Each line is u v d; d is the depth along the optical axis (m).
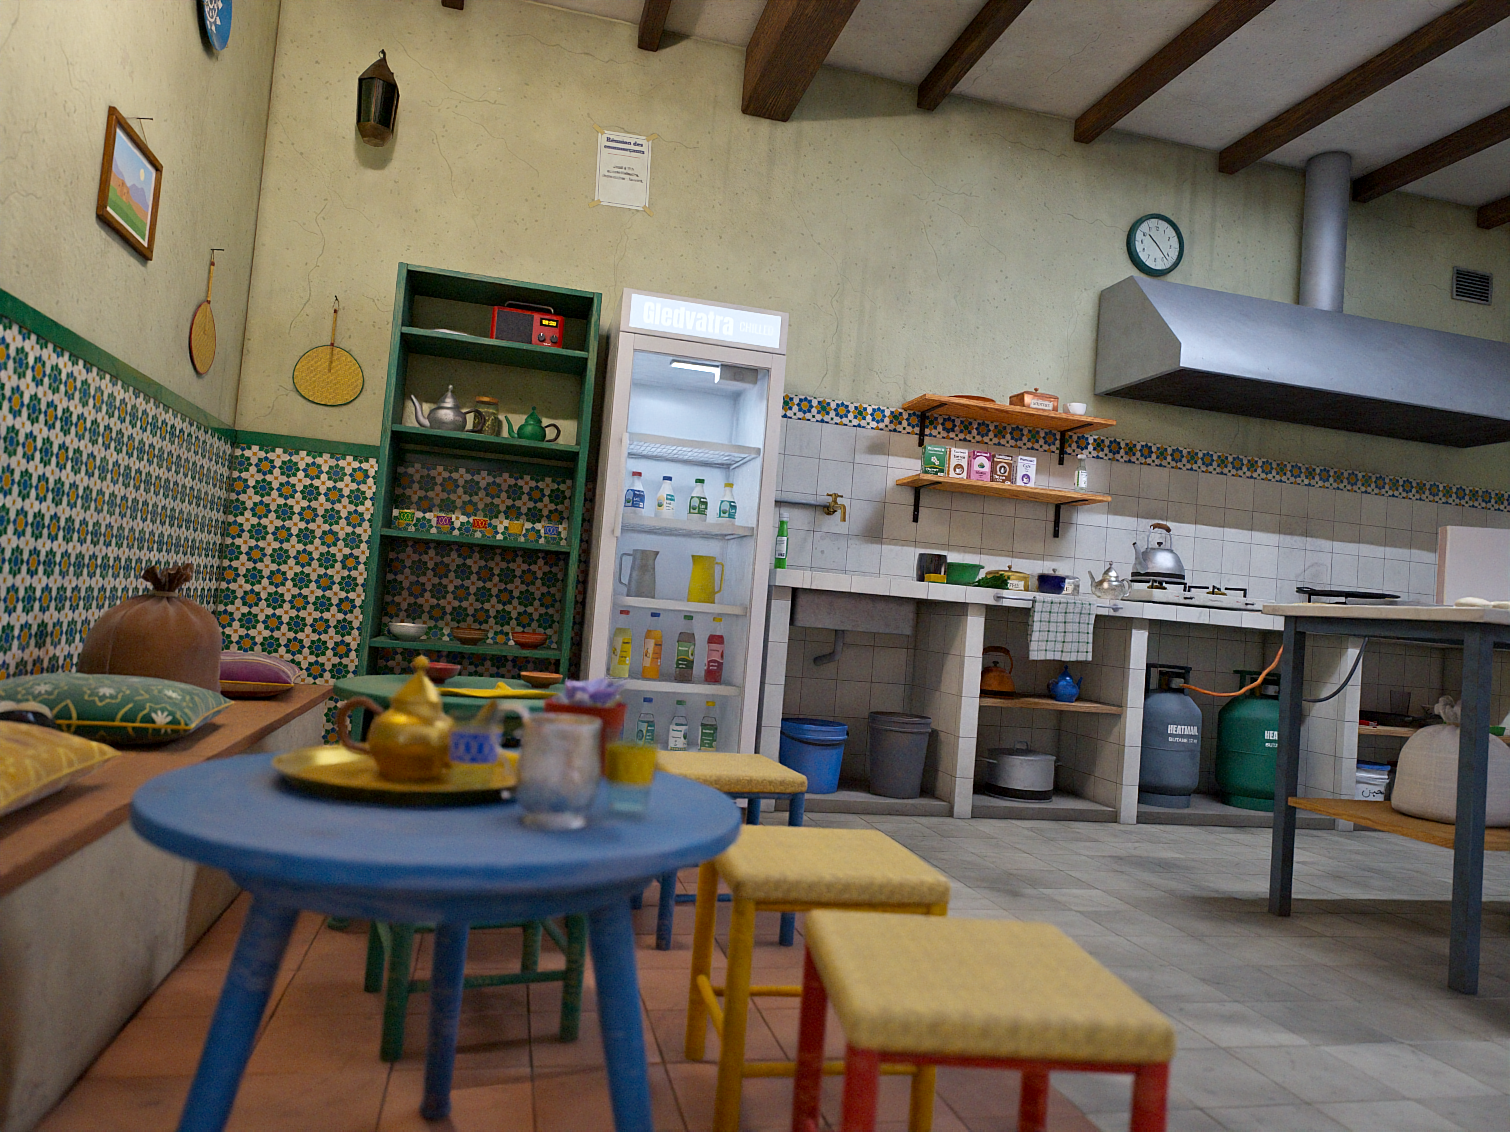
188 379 3.093
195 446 3.189
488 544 3.519
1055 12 3.734
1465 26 3.467
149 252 2.642
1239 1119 1.521
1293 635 2.754
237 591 3.609
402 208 3.794
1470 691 2.239
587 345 3.727
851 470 4.185
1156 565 4.133
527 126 3.914
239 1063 0.938
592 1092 1.440
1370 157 4.615
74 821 1.264
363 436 3.737
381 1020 1.618
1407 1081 1.711
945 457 4.051
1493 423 4.379
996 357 4.370
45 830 1.212
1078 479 4.228
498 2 3.901
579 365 3.747
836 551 4.159
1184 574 4.167
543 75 3.935
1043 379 4.421
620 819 1.026
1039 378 4.417
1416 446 4.898
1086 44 3.919
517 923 1.837
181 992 1.662
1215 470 4.606
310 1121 1.302
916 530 4.247
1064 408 4.235
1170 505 4.547
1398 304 4.897
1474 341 4.658
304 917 2.075
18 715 1.509
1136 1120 0.919
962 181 4.355
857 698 4.162
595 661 3.319
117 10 2.351
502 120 3.892
